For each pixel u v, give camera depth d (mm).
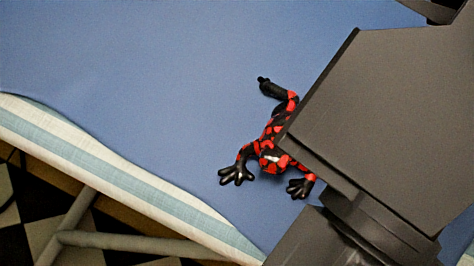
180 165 876
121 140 883
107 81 903
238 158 870
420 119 372
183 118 893
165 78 906
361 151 374
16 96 898
